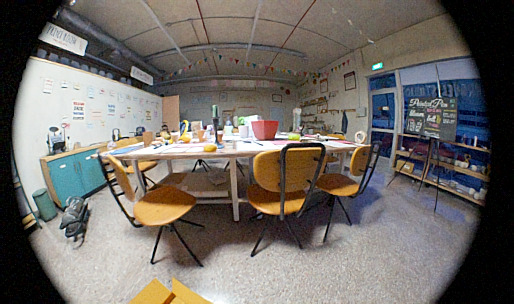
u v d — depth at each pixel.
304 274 0.463
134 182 1.491
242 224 0.970
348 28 1.554
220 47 2.860
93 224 0.444
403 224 0.480
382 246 0.425
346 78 2.989
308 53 3.240
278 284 0.425
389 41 1.113
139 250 0.487
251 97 6.551
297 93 6.574
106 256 0.283
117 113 1.712
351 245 0.568
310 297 0.306
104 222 0.548
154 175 1.879
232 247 0.717
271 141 0.918
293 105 6.997
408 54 0.776
